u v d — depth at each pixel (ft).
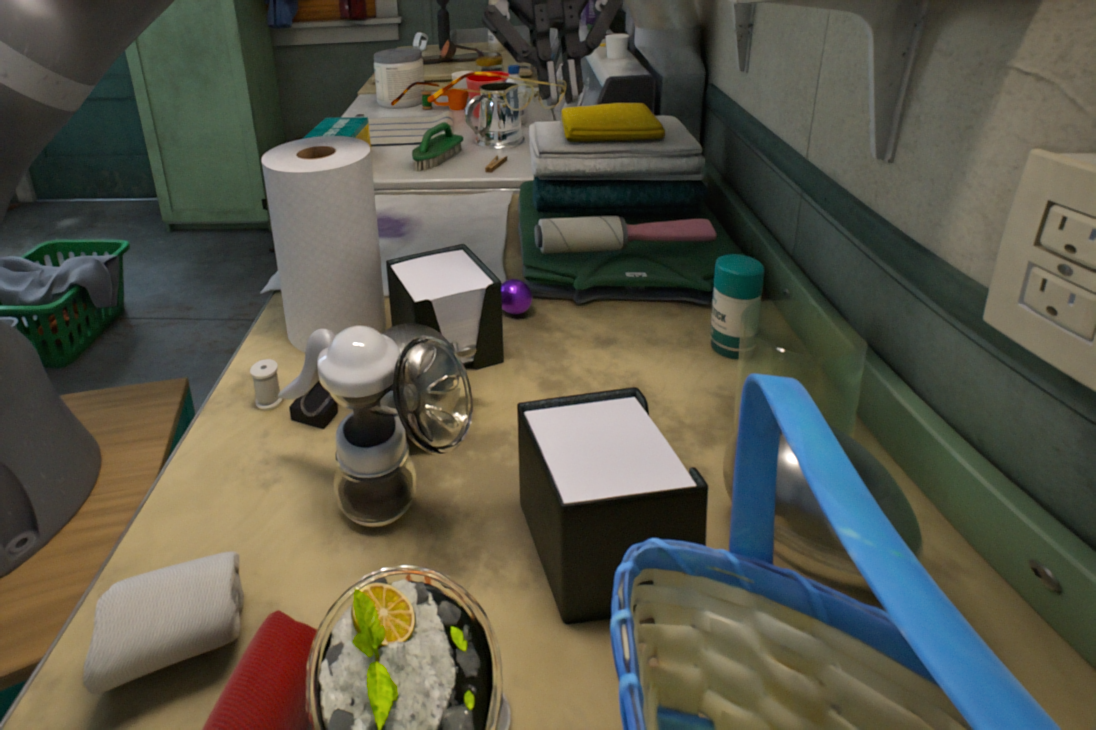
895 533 0.899
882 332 2.039
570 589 1.517
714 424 2.077
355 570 1.701
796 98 2.542
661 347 2.443
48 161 12.449
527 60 2.020
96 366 7.608
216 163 10.301
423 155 4.162
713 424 2.077
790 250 2.624
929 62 1.804
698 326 2.547
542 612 1.575
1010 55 1.584
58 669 1.592
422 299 2.271
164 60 9.843
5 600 2.336
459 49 7.689
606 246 2.810
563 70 2.029
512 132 4.500
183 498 1.960
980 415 1.733
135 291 9.158
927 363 1.867
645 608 1.316
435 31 10.498
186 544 1.816
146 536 1.853
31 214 12.146
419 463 2.008
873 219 2.018
